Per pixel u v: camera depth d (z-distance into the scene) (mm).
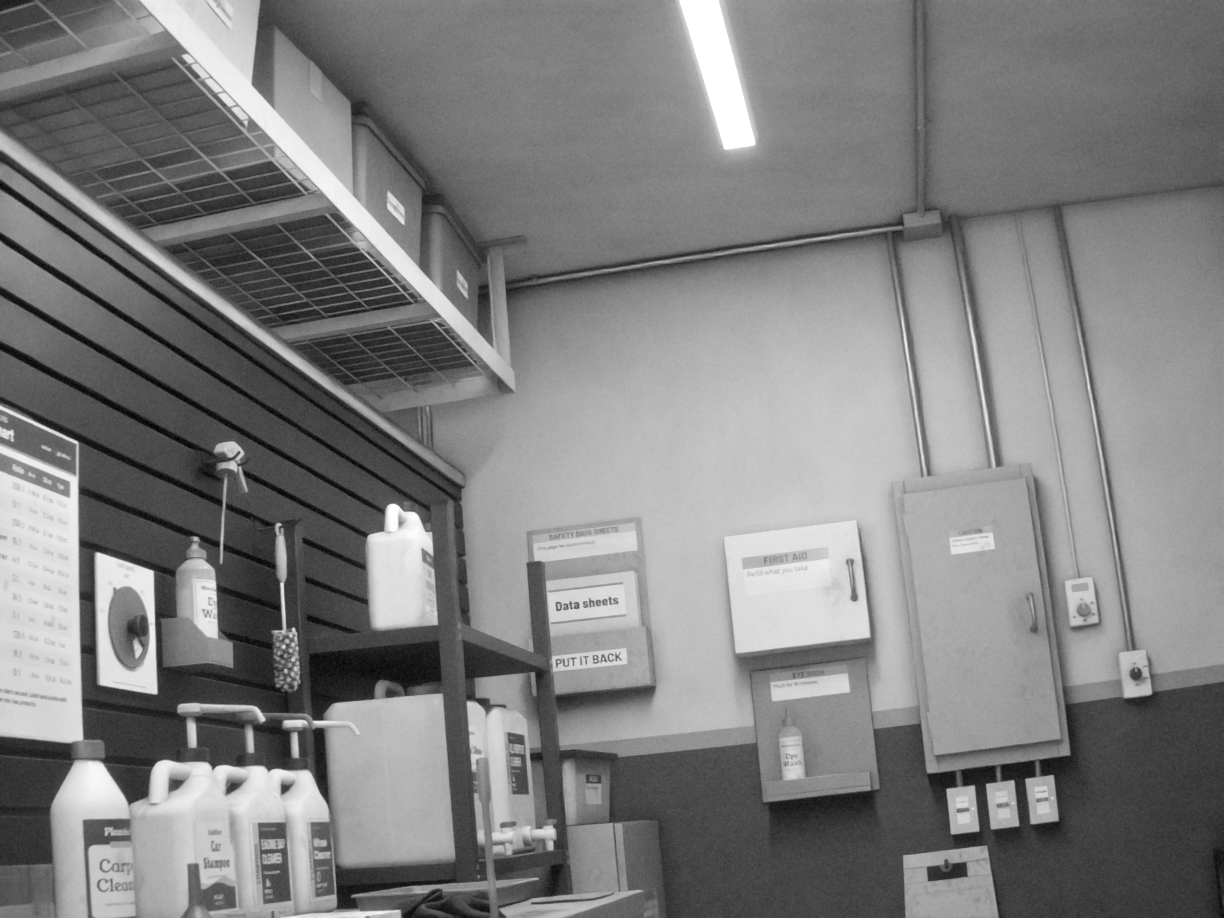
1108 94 3243
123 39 2043
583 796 3419
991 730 3511
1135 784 3514
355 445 3232
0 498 1810
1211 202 3801
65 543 1958
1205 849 3442
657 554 3887
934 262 3917
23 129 2236
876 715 3683
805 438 3879
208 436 2488
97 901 1365
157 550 2246
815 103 3208
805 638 3651
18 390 1899
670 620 3841
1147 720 3543
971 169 3611
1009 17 2881
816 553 3693
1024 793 3565
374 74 2910
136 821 1946
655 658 3826
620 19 2796
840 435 3862
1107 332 3781
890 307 3913
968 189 3733
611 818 3754
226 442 2459
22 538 1850
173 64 2109
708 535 3872
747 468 3892
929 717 3558
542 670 3277
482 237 3783
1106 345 3774
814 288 3966
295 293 3053
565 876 3180
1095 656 3605
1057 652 3546
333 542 3019
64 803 1390
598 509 3945
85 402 2079
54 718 1862
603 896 2261
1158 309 3767
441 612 2633
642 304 4051
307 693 2664
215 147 2496
